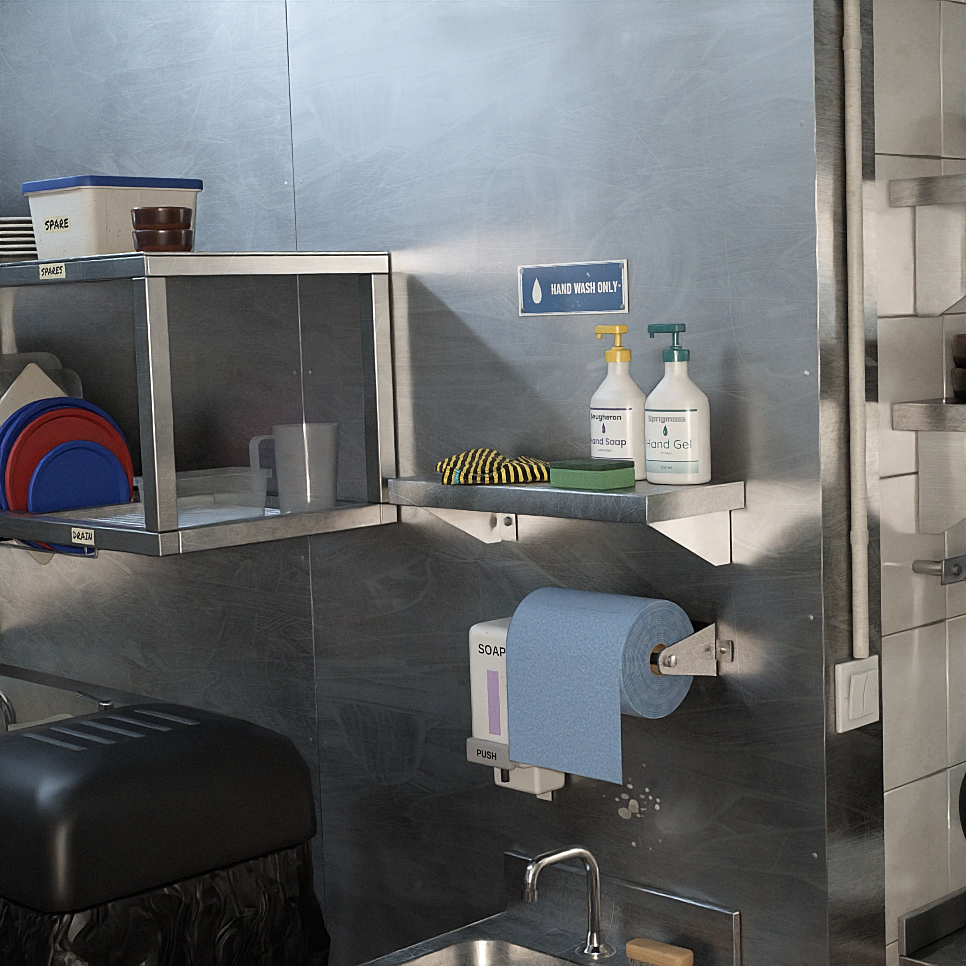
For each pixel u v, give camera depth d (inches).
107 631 131.67
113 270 96.29
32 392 119.24
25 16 131.99
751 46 86.41
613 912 97.21
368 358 106.19
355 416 109.65
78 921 92.03
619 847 97.32
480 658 98.17
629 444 90.35
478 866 105.47
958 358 88.99
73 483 116.36
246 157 114.95
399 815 110.12
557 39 95.20
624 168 92.73
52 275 100.61
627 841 96.86
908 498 91.32
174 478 96.08
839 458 86.73
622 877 97.36
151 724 102.36
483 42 99.08
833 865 87.87
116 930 93.04
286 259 100.73
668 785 94.42
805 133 84.67
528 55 96.78
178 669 125.61
